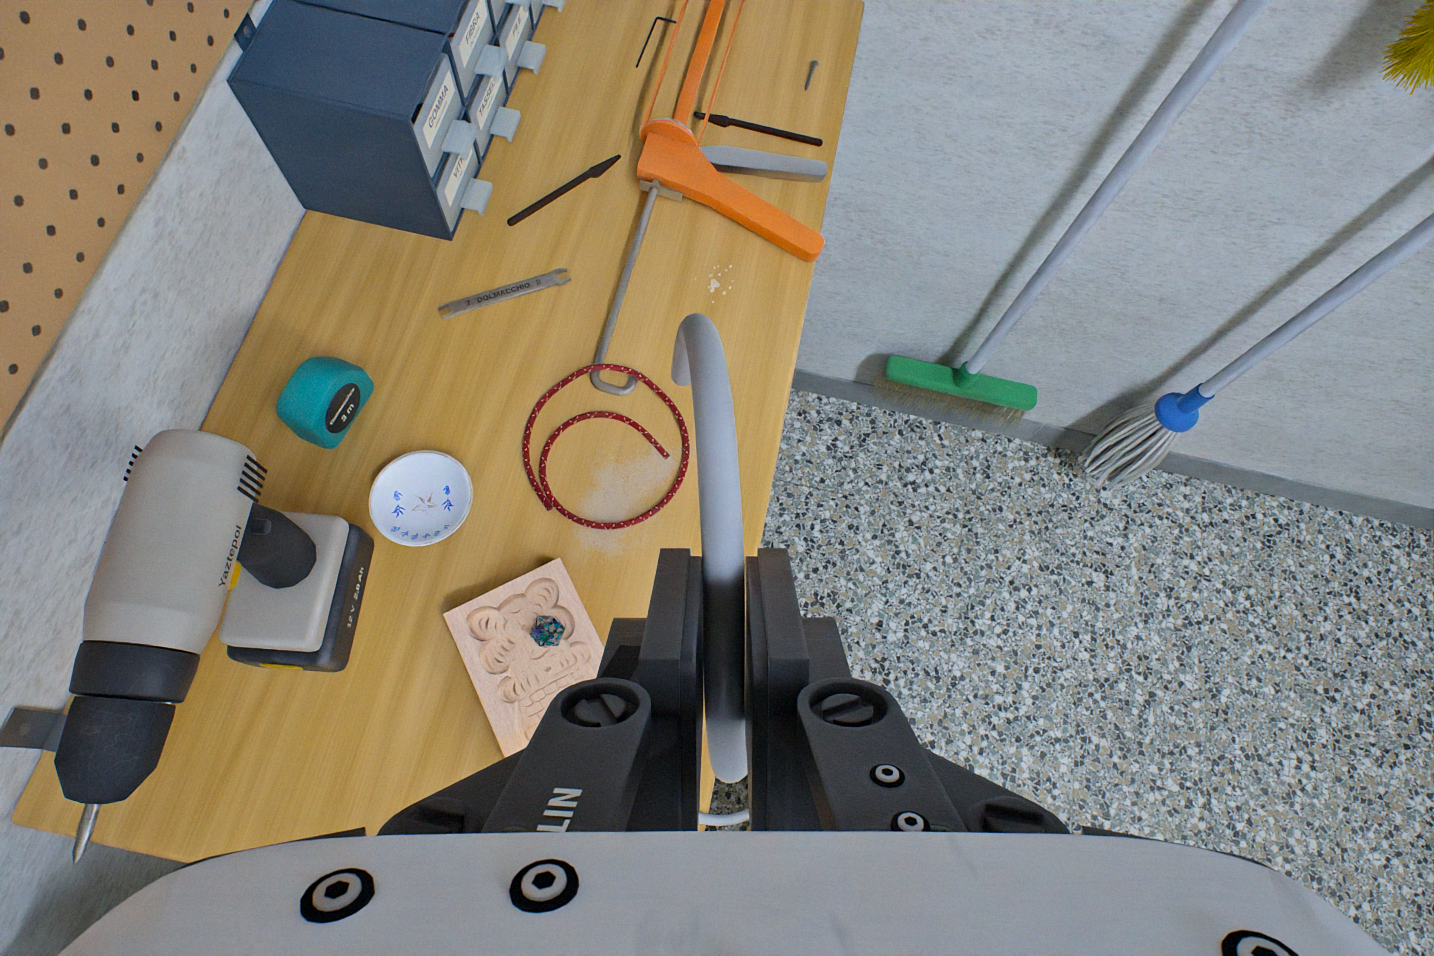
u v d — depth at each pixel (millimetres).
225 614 538
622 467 668
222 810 555
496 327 704
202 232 610
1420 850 1505
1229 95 914
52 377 505
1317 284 1154
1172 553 1676
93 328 528
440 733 584
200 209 602
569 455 667
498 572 628
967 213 1165
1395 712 1595
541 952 54
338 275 709
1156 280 1214
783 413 698
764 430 690
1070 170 1056
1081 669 1574
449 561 628
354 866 63
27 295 450
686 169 741
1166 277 1203
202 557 414
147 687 389
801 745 95
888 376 1461
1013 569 1635
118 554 400
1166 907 59
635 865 63
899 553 1628
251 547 476
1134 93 935
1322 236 1073
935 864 63
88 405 538
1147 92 931
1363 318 1199
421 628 609
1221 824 1492
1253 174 1005
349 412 642
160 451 420
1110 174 970
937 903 59
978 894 60
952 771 94
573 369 696
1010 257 1232
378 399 671
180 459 419
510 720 563
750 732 114
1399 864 1493
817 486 1665
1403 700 1605
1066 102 964
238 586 544
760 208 741
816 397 1737
